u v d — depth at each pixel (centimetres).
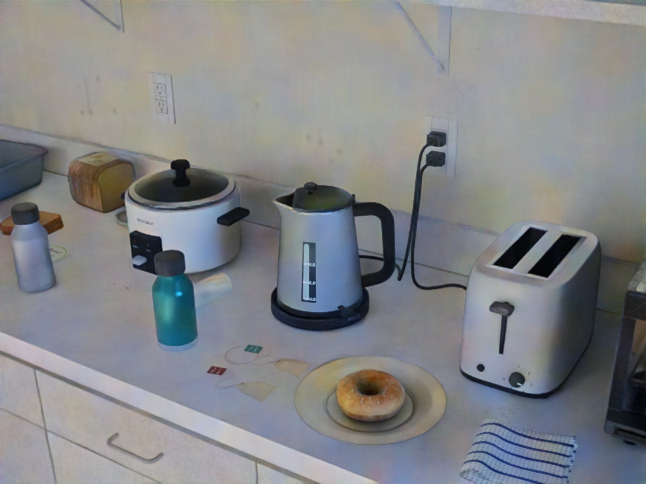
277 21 175.3
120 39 200.3
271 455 126.5
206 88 191.8
